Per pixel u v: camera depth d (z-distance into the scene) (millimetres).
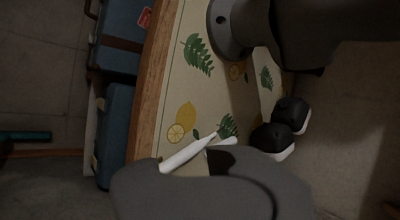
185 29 207
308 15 149
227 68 267
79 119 845
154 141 210
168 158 223
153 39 187
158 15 186
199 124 252
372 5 107
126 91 540
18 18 624
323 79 413
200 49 228
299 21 158
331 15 133
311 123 429
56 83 745
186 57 217
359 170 341
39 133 700
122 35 495
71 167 684
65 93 780
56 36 708
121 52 504
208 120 262
